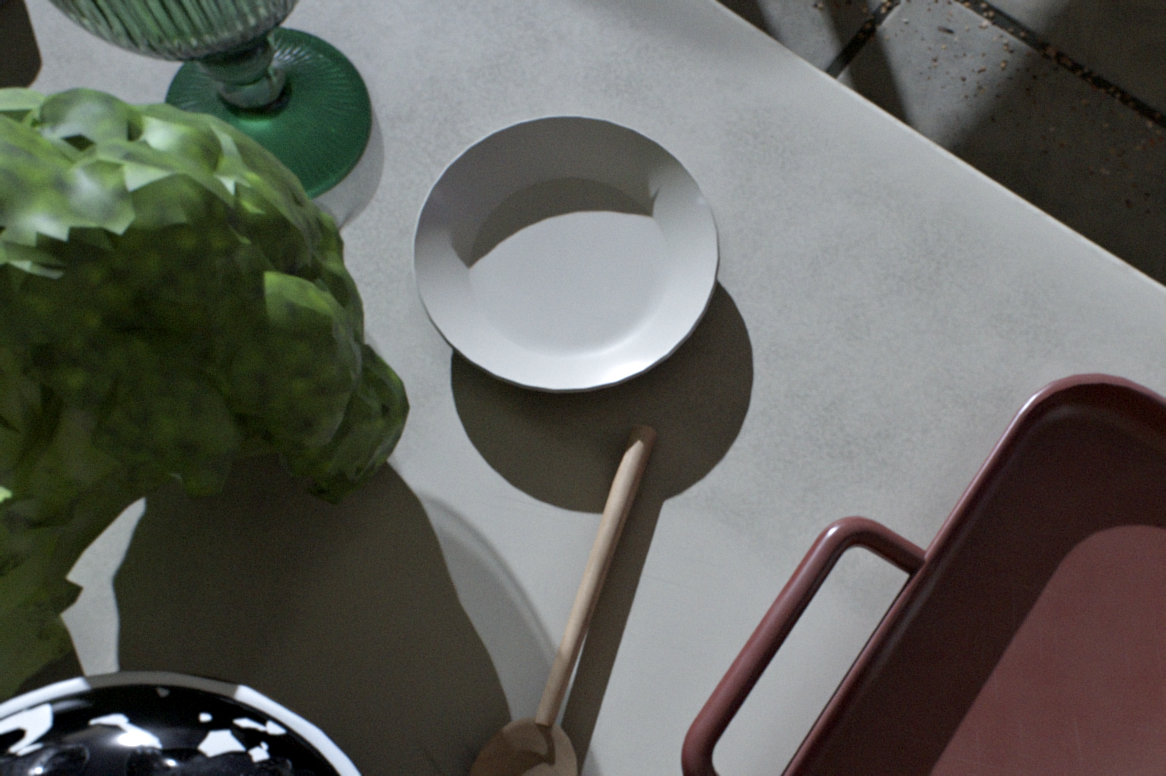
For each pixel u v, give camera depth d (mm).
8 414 397
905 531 476
